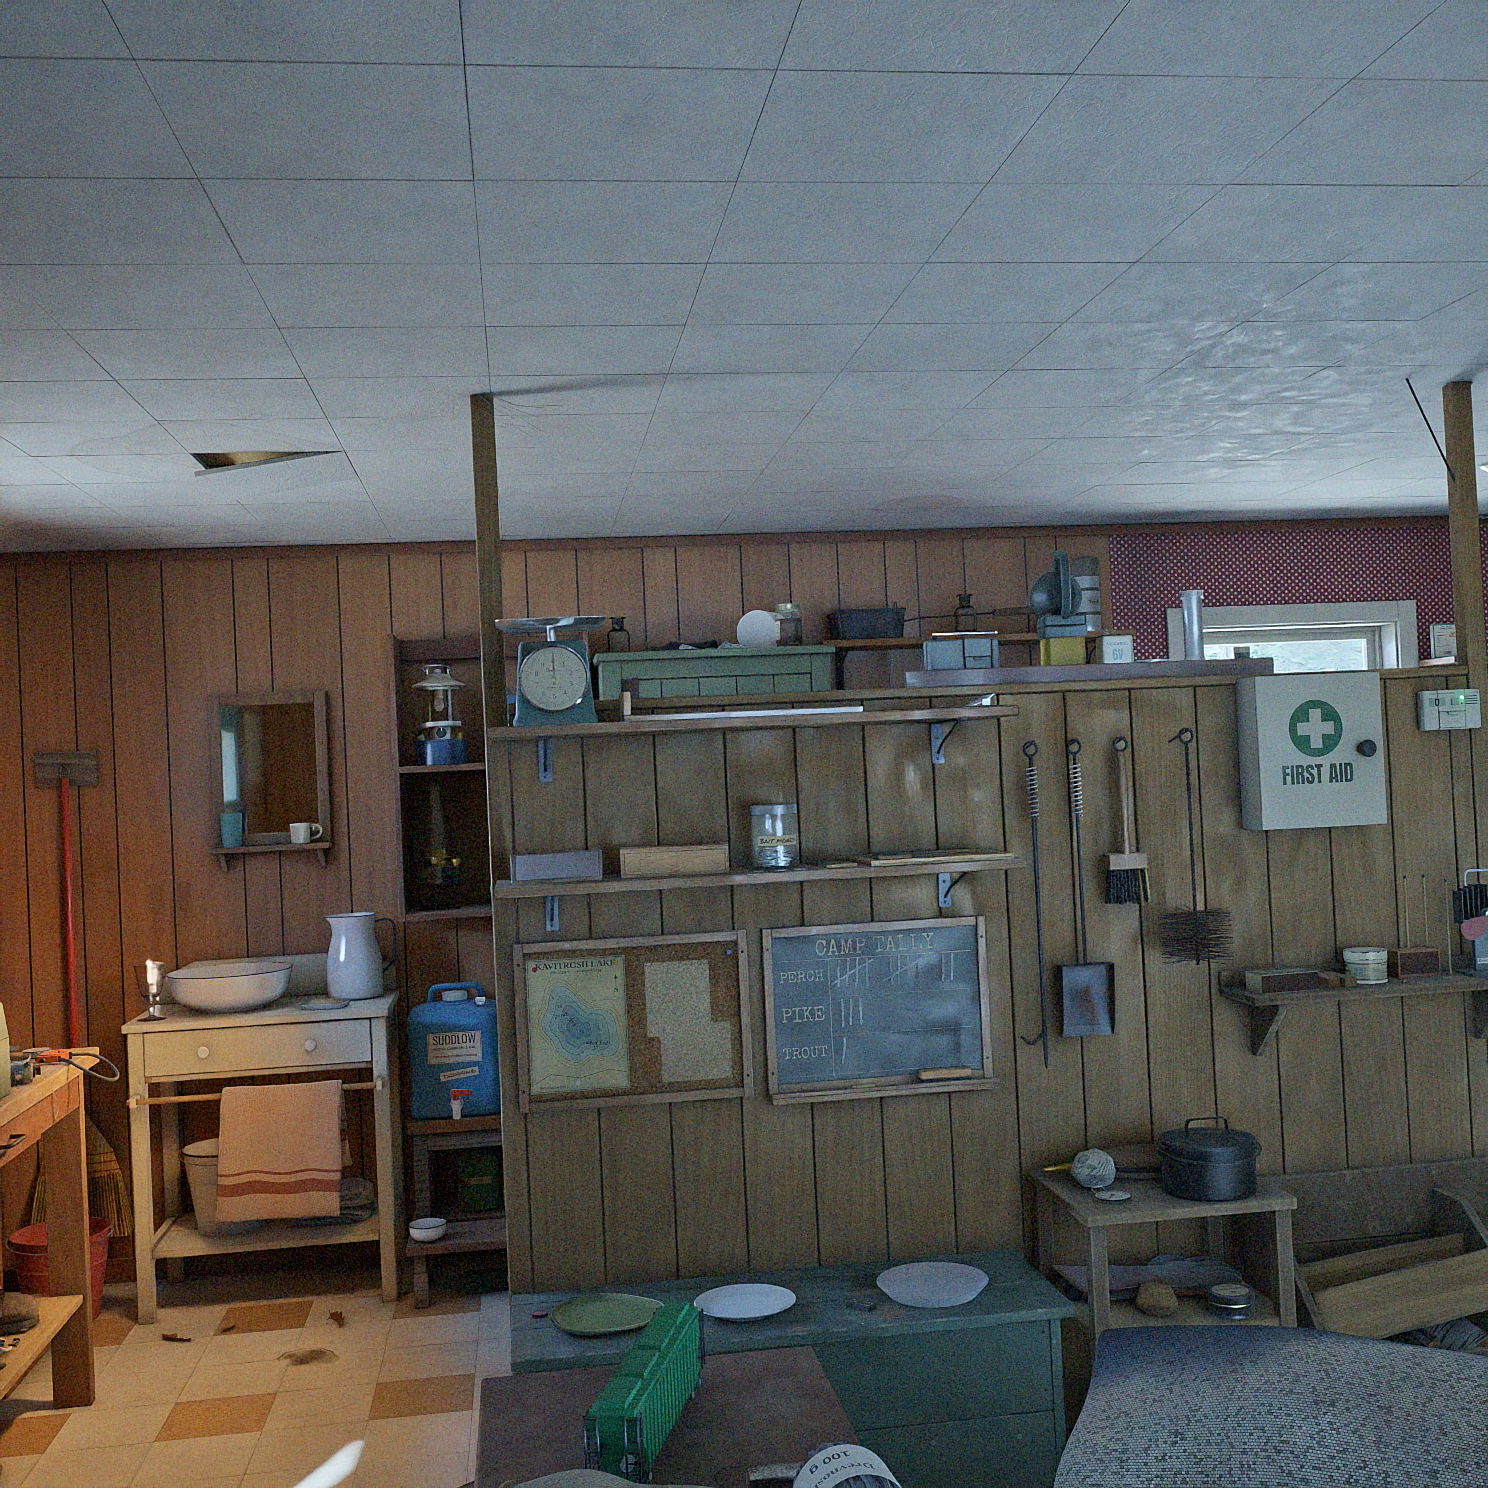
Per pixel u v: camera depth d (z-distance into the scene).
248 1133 4.336
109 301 2.398
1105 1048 3.214
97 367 2.761
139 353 2.687
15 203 1.990
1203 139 1.963
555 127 1.835
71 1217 3.788
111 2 1.500
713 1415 1.531
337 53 1.625
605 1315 2.860
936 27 1.630
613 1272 3.065
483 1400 1.595
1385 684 3.321
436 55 1.639
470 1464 3.361
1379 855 3.307
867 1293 2.940
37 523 4.273
